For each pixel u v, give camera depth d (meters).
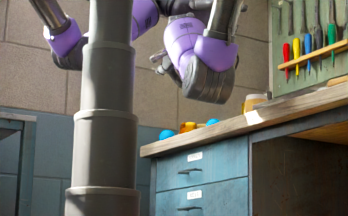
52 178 2.365
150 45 2.702
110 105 1.460
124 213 1.405
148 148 2.465
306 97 1.723
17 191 1.804
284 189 2.019
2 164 2.275
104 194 1.393
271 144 2.023
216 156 2.135
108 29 1.510
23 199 1.787
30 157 1.819
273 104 1.939
